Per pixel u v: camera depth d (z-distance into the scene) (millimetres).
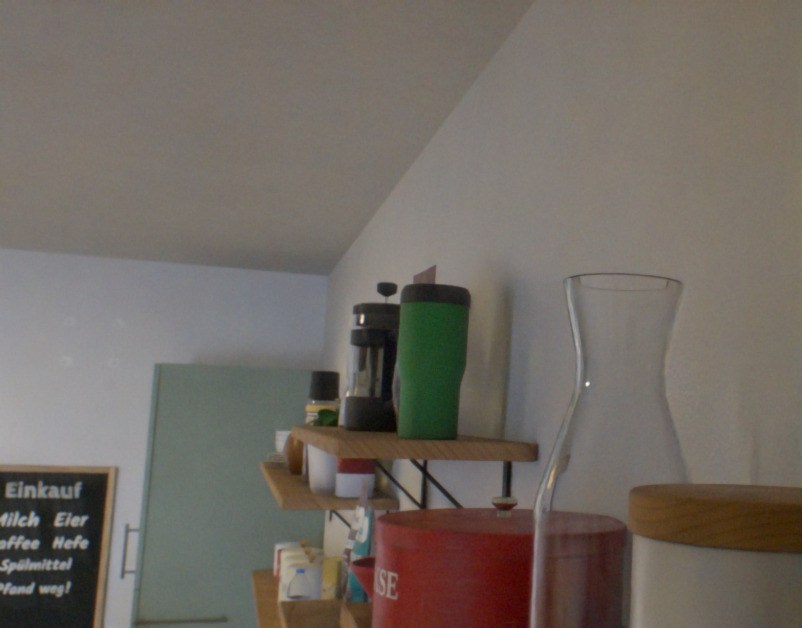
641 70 900
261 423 3223
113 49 1500
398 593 706
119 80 1643
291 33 1410
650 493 396
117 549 3567
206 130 1921
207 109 1785
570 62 1106
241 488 3182
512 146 1322
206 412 3166
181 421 3136
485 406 1350
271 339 3832
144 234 3124
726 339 703
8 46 1504
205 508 3137
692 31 800
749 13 709
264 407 3232
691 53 799
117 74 1613
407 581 701
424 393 1107
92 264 3628
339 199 2502
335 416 2034
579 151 1051
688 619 373
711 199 744
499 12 1310
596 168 995
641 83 897
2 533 3426
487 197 1436
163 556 3079
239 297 3804
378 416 1435
